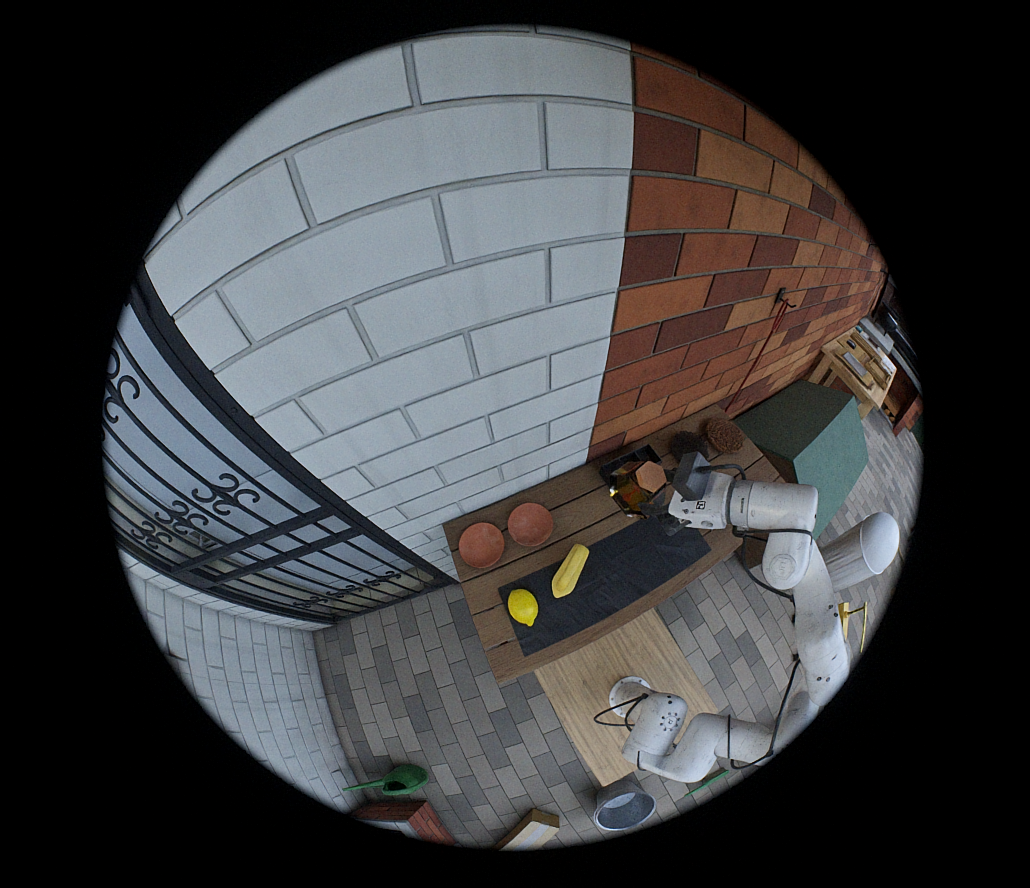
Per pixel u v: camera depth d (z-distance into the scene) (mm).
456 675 1278
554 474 973
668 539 816
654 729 384
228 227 198
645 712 429
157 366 349
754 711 908
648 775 836
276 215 223
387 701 1186
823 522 949
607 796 714
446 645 1375
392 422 532
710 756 276
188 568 557
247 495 719
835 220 506
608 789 779
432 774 932
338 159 211
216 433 537
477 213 325
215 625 754
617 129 275
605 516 885
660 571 765
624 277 486
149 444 428
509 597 725
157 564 480
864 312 1454
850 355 1237
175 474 530
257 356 330
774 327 781
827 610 254
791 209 450
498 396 596
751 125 261
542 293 455
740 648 1163
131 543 386
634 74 203
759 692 971
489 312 445
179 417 319
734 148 311
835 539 1139
